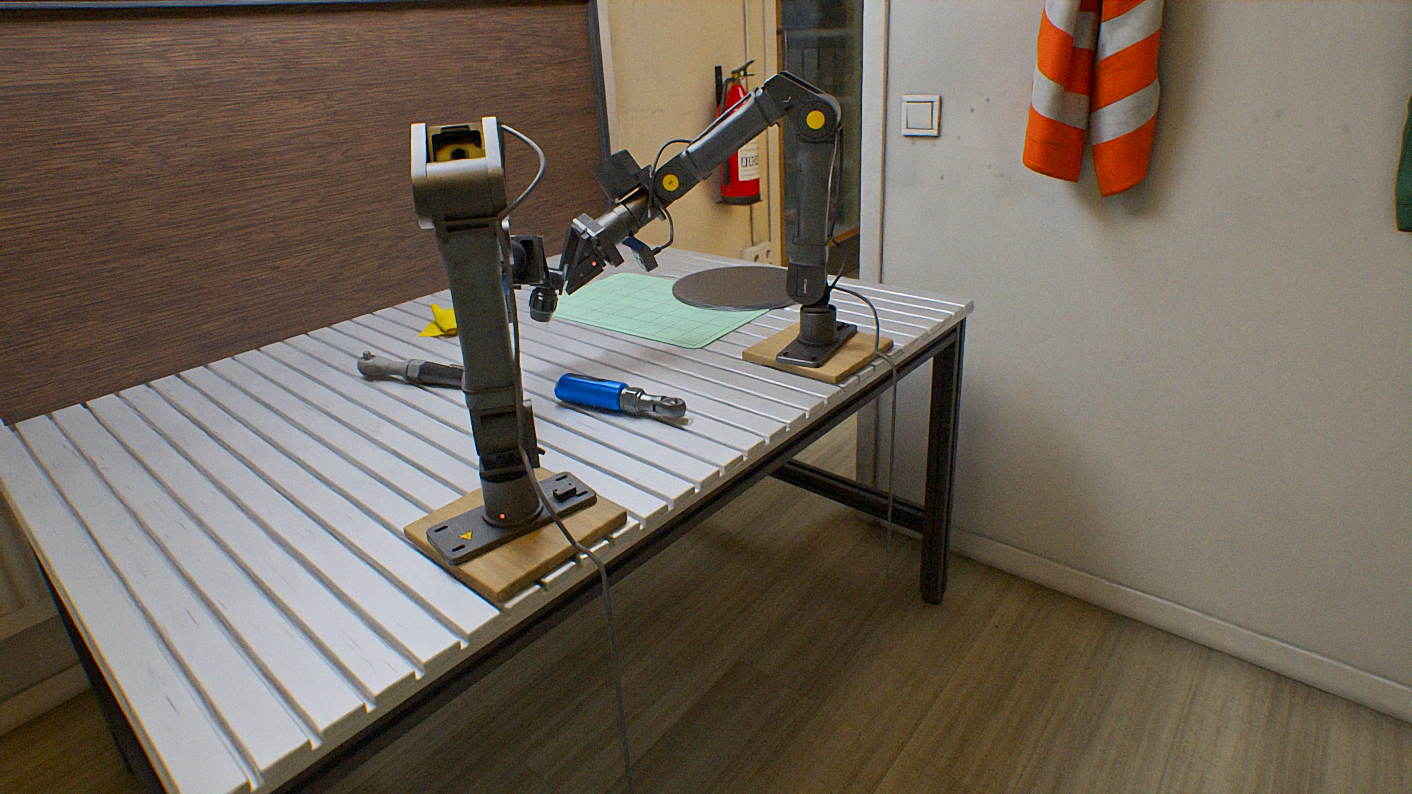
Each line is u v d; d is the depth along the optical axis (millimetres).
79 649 1376
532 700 1597
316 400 1295
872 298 1591
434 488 1012
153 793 1193
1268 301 1366
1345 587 1429
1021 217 1597
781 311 1549
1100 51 1338
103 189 1314
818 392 1201
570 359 1389
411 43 1659
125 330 1377
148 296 1393
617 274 1853
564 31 1942
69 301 1310
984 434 1804
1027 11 1470
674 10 2684
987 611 1749
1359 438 1344
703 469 1013
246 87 1442
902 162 1728
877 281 1847
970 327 1745
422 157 764
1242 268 1376
